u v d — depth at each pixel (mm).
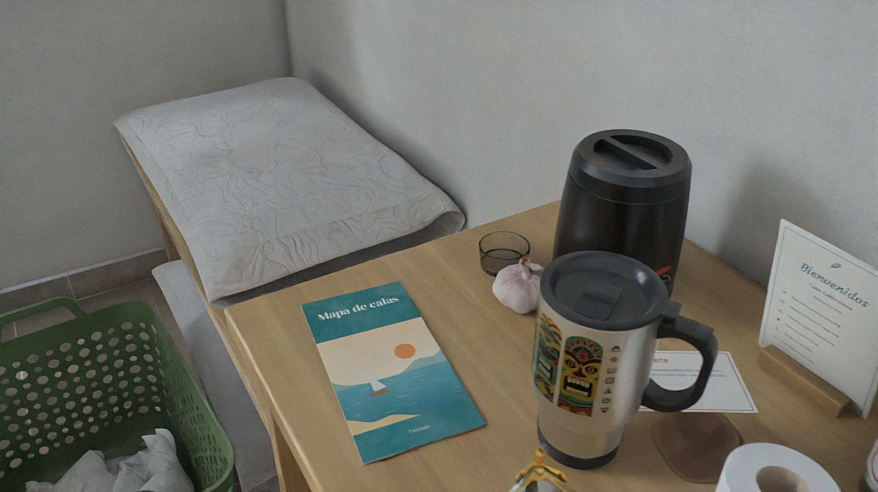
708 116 749
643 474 550
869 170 618
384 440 574
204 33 1753
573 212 670
